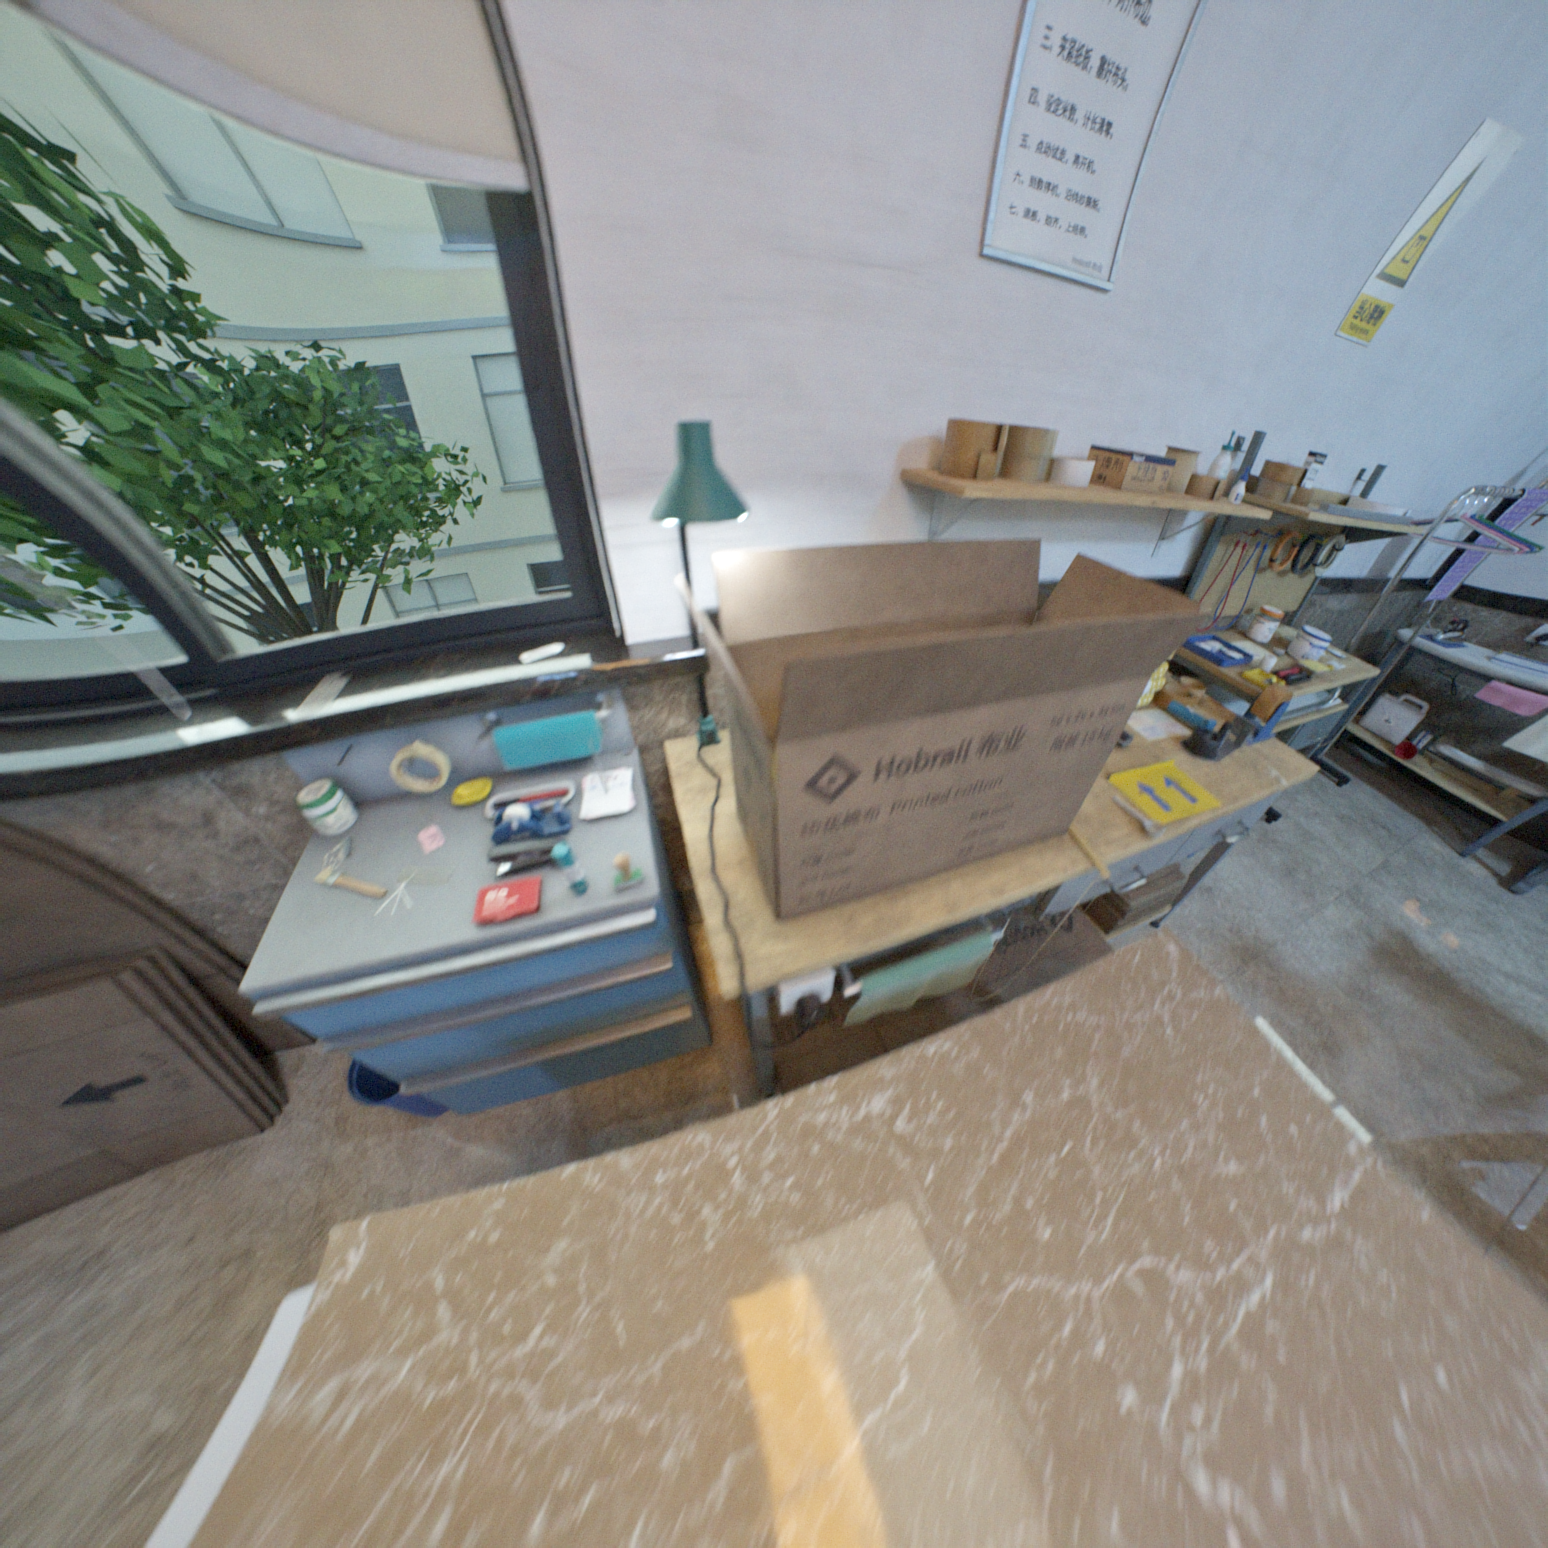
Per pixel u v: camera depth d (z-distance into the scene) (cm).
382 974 63.5
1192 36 56.3
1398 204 81.8
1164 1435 33.9
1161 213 69.1
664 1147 52.9
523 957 69.4
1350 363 103.3
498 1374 35.4
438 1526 30.3
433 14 40.2
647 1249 44.8
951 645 43.6
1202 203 69.8
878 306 68.7
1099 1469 32.6
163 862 78.7
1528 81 78.1
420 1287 39.5
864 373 75.2
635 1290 41.7
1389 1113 109.0
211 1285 79.2
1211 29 57.4
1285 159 69.8
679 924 110.3
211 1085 90.3
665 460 74.3
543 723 86.5
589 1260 43.4
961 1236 46.6
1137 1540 30.7
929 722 54.4
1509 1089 113.2
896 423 82.5
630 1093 118.3
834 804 57.9
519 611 90.8
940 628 77.8
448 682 79.9
